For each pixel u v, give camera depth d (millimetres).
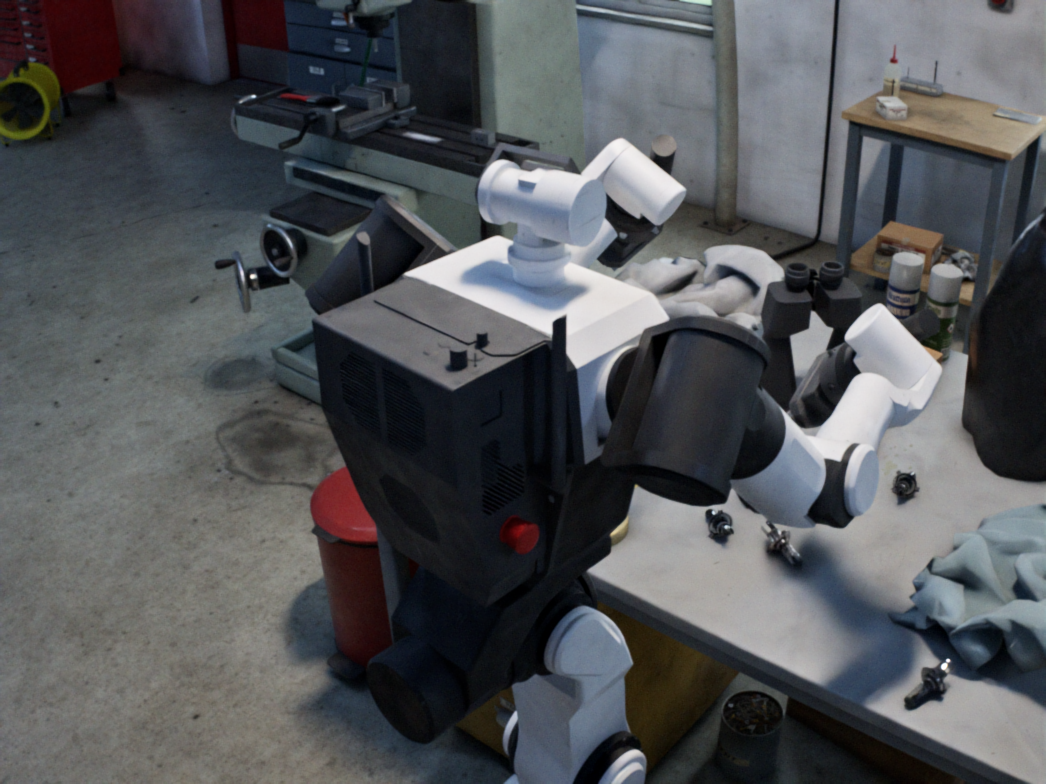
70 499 3136
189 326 4027
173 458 3305
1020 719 1378
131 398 3609
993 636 1441
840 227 3646
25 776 2255
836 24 3969
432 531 1089
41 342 3973
